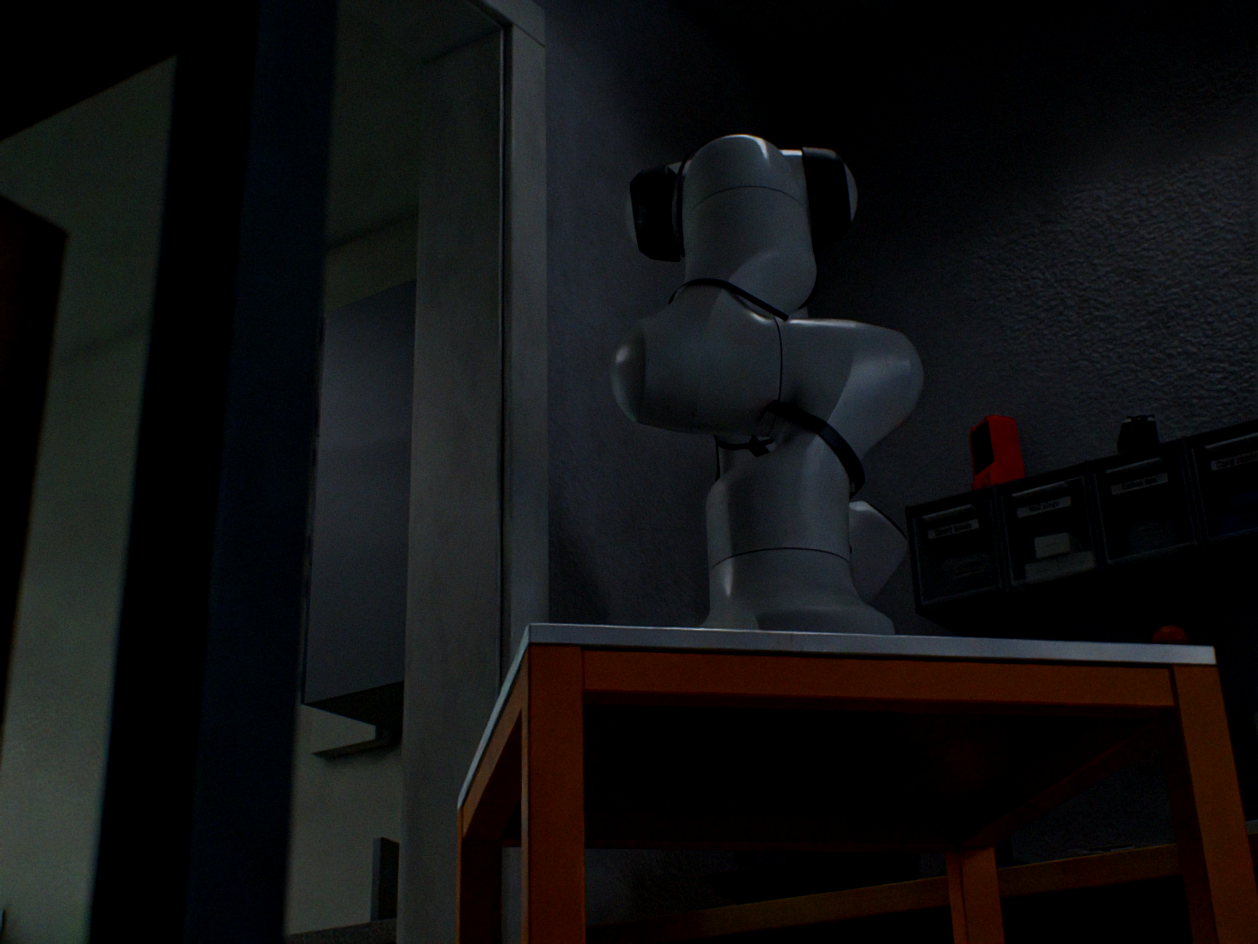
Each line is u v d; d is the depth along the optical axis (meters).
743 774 1.500
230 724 0.408
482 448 2.186
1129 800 2.301
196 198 0.473
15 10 0.595
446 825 2.008
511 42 2.438
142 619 0.424
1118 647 1.251
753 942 1.915
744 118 2.981
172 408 0.447
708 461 2.566
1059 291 2.628
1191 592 2.354
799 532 1.453
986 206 2.753
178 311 0.460
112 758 0.413
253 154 0.471
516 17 2.461
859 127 2.949
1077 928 1.729
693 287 1.583
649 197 1.787
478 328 2.265
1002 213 2.732
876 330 1.562
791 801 1.590
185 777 0.397
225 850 0.397
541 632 1.186
